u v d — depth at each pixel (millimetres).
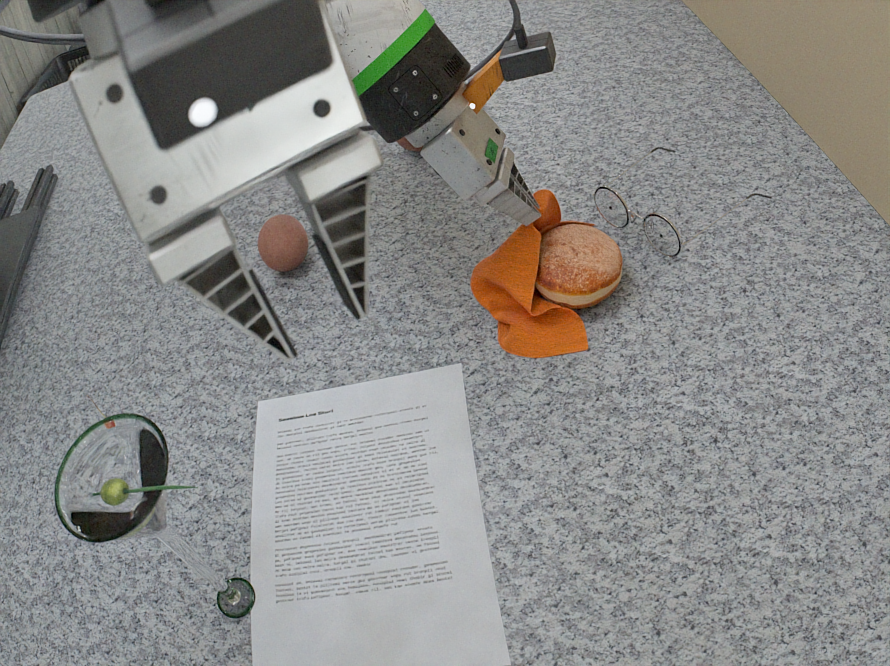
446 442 642
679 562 555
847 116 861
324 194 249
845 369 692
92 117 189
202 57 128
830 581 536
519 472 620
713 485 607
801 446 632
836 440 635
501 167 693
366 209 264
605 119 1010
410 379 695
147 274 808
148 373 691
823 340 719
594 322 747
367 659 485
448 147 642
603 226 852
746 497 597
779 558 554
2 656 411
